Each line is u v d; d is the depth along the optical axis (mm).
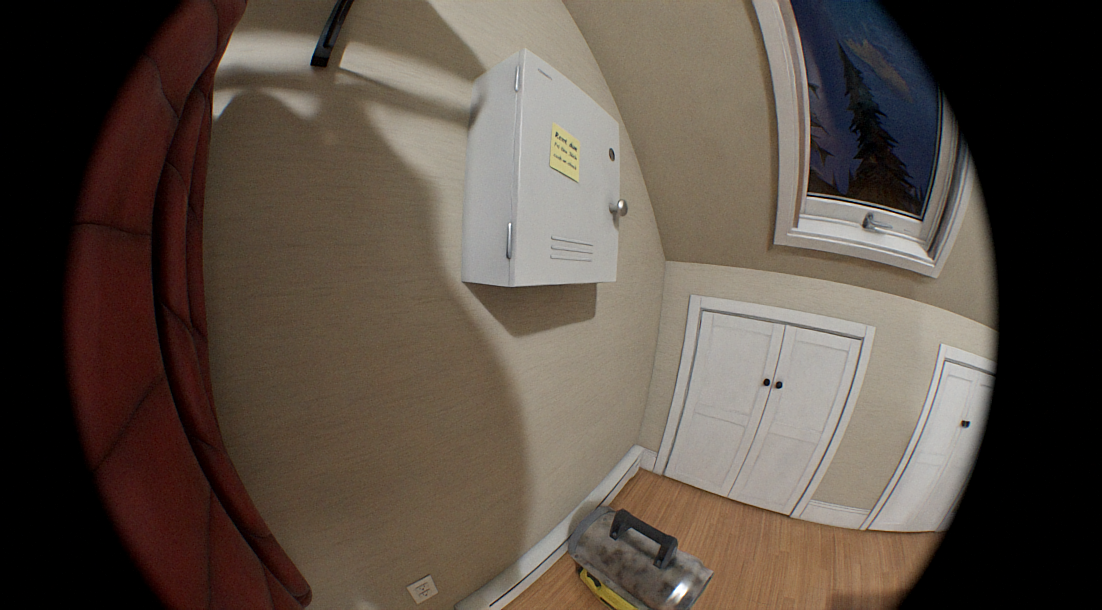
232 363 197
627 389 1107
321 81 204
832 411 698
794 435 832
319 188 251
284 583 112
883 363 512
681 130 684
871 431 526
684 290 1210
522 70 292
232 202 173
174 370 78
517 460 620
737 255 967
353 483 326
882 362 517
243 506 111
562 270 418
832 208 564
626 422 1196
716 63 435
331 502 296
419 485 420
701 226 967
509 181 334
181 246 84
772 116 456
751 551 691
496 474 571
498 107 332
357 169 281
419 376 402
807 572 423
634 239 923
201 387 107
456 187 395
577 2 450
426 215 369
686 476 1233
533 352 598
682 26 392
